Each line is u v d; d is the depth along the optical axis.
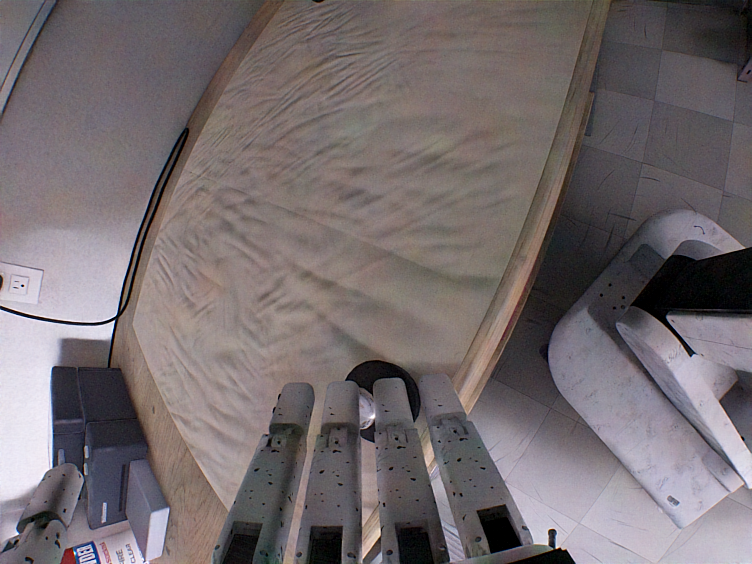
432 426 0.097
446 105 0.181
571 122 0.141
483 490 0.065
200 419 0.258
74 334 0.425
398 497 0.065
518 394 0.899
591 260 0.858
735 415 0.370
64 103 0.297
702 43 0.686
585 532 0.669
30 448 0.374
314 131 0.243
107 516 0.285
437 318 0.159
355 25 0.257
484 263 0.152
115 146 0.390
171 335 0.318
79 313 0.425
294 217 0.231
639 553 0.565
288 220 0.234
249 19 0.465
